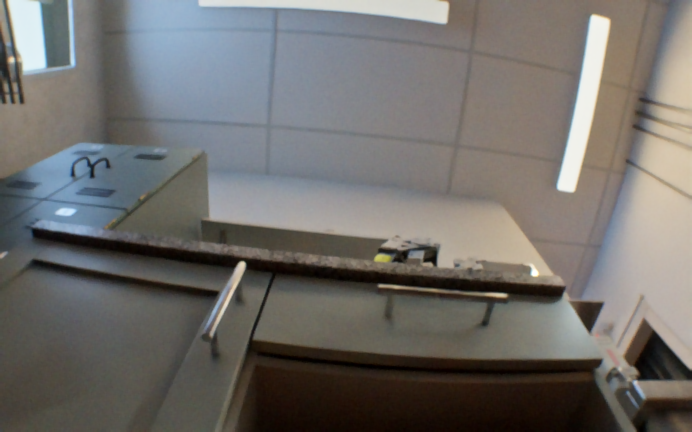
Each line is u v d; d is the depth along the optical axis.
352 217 2.168
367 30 2.264
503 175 2.585
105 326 0.428
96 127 2.425
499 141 2.494
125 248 0.574
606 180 2.541
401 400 0.441
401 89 2.400
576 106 2.311
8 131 1.628
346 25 2.258
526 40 2.215
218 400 0.352
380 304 0.521
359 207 2.302
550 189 2.604
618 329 2.395
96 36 2.216
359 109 2.465
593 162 2.501
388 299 0.487
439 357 0.436
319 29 2.274
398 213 2.274
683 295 1.832
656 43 2.120
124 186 1.089
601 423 0.390
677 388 0.617
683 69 1.911
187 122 2.539
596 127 2.399
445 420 0.455
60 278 0.496
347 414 0.456
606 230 2.705
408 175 2.624
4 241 0.739
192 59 2.370
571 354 0.442
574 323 0.501
